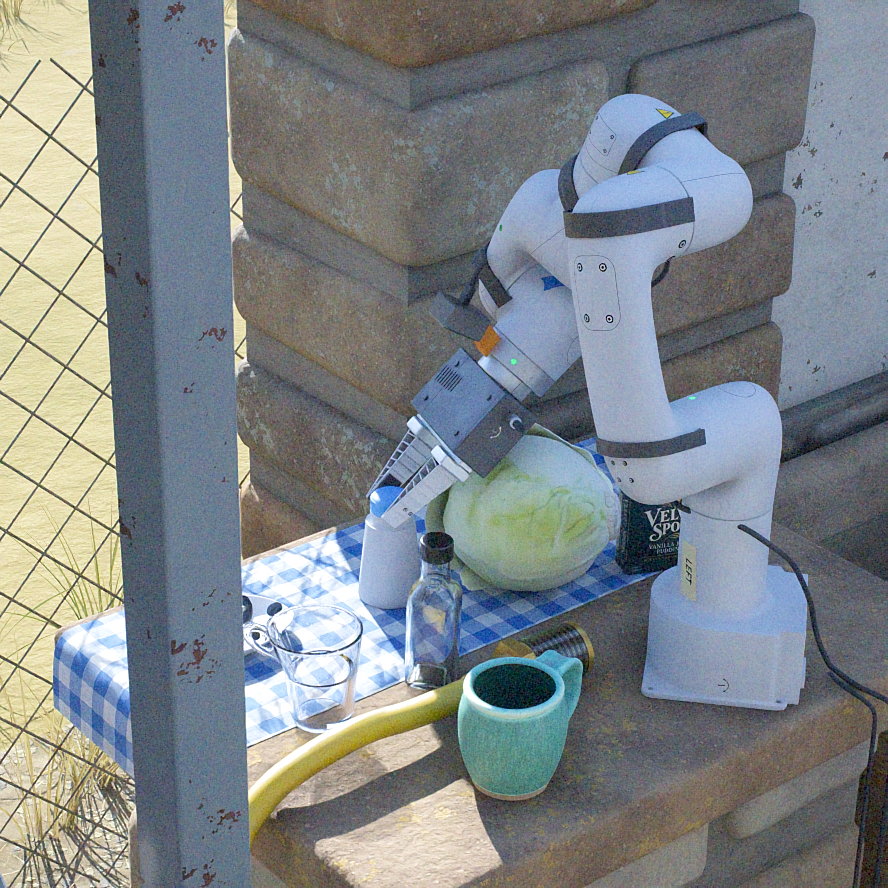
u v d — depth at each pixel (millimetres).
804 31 2466
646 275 1799
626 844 1864
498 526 2065
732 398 1892
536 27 2214
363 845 1793
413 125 2168
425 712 1899
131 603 1232
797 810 2125
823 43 2554
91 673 2027
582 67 2282
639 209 1787
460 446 2026
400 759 1899
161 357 1133
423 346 2278
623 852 1865
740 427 1878
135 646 1244
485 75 2216
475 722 1816
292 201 2369
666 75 2352
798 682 1971
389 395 2319
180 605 1204
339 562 2193
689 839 2008
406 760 1898
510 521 2060
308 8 2221
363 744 1868
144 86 1067
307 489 2525
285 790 1823
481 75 2213
